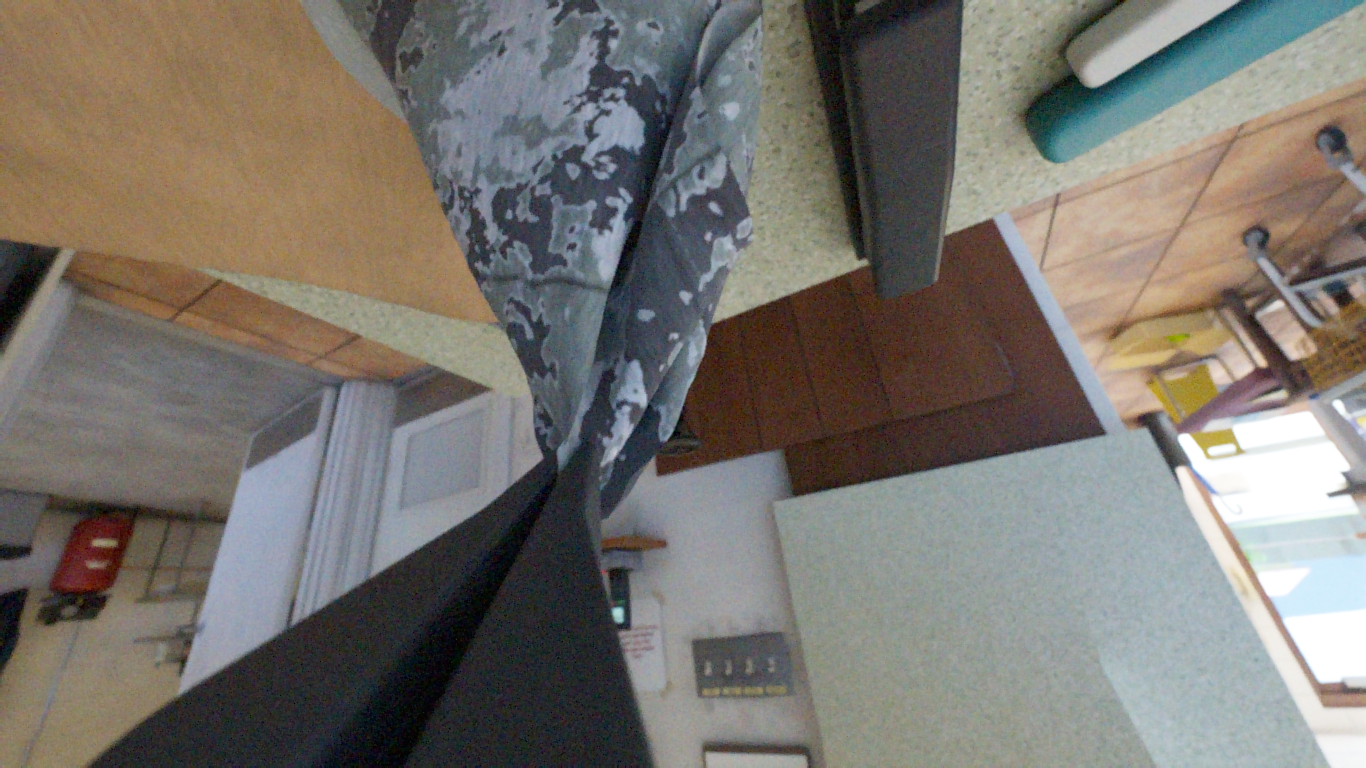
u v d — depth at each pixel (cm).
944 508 90.5
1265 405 259.5
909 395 99.4
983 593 84.0
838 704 89.6
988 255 105.2
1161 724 69.8
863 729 86.7
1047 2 18.8
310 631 5.4
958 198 28.0
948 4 13.5
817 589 97.1
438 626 5.7
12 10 15.5
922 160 18.1
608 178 10.6
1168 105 20.7
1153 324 245.5
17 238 23.7
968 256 107.2
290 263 26.8
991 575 84.2
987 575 84.5
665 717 111.1
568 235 10.4
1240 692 67.1
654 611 120.6
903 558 91.4
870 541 94.9
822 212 27.9
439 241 26.2
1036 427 90.7
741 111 12.4
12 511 303.2
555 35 11.7
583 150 10.7
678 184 10.0
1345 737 315.5
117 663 351.1
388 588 6.0
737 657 107.2
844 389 106.1
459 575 6.3
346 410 215.5
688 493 127.2
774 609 107.3
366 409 218.9
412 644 5.2
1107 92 20.4
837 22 18.0
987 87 21.8
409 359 211.4
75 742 325.5
